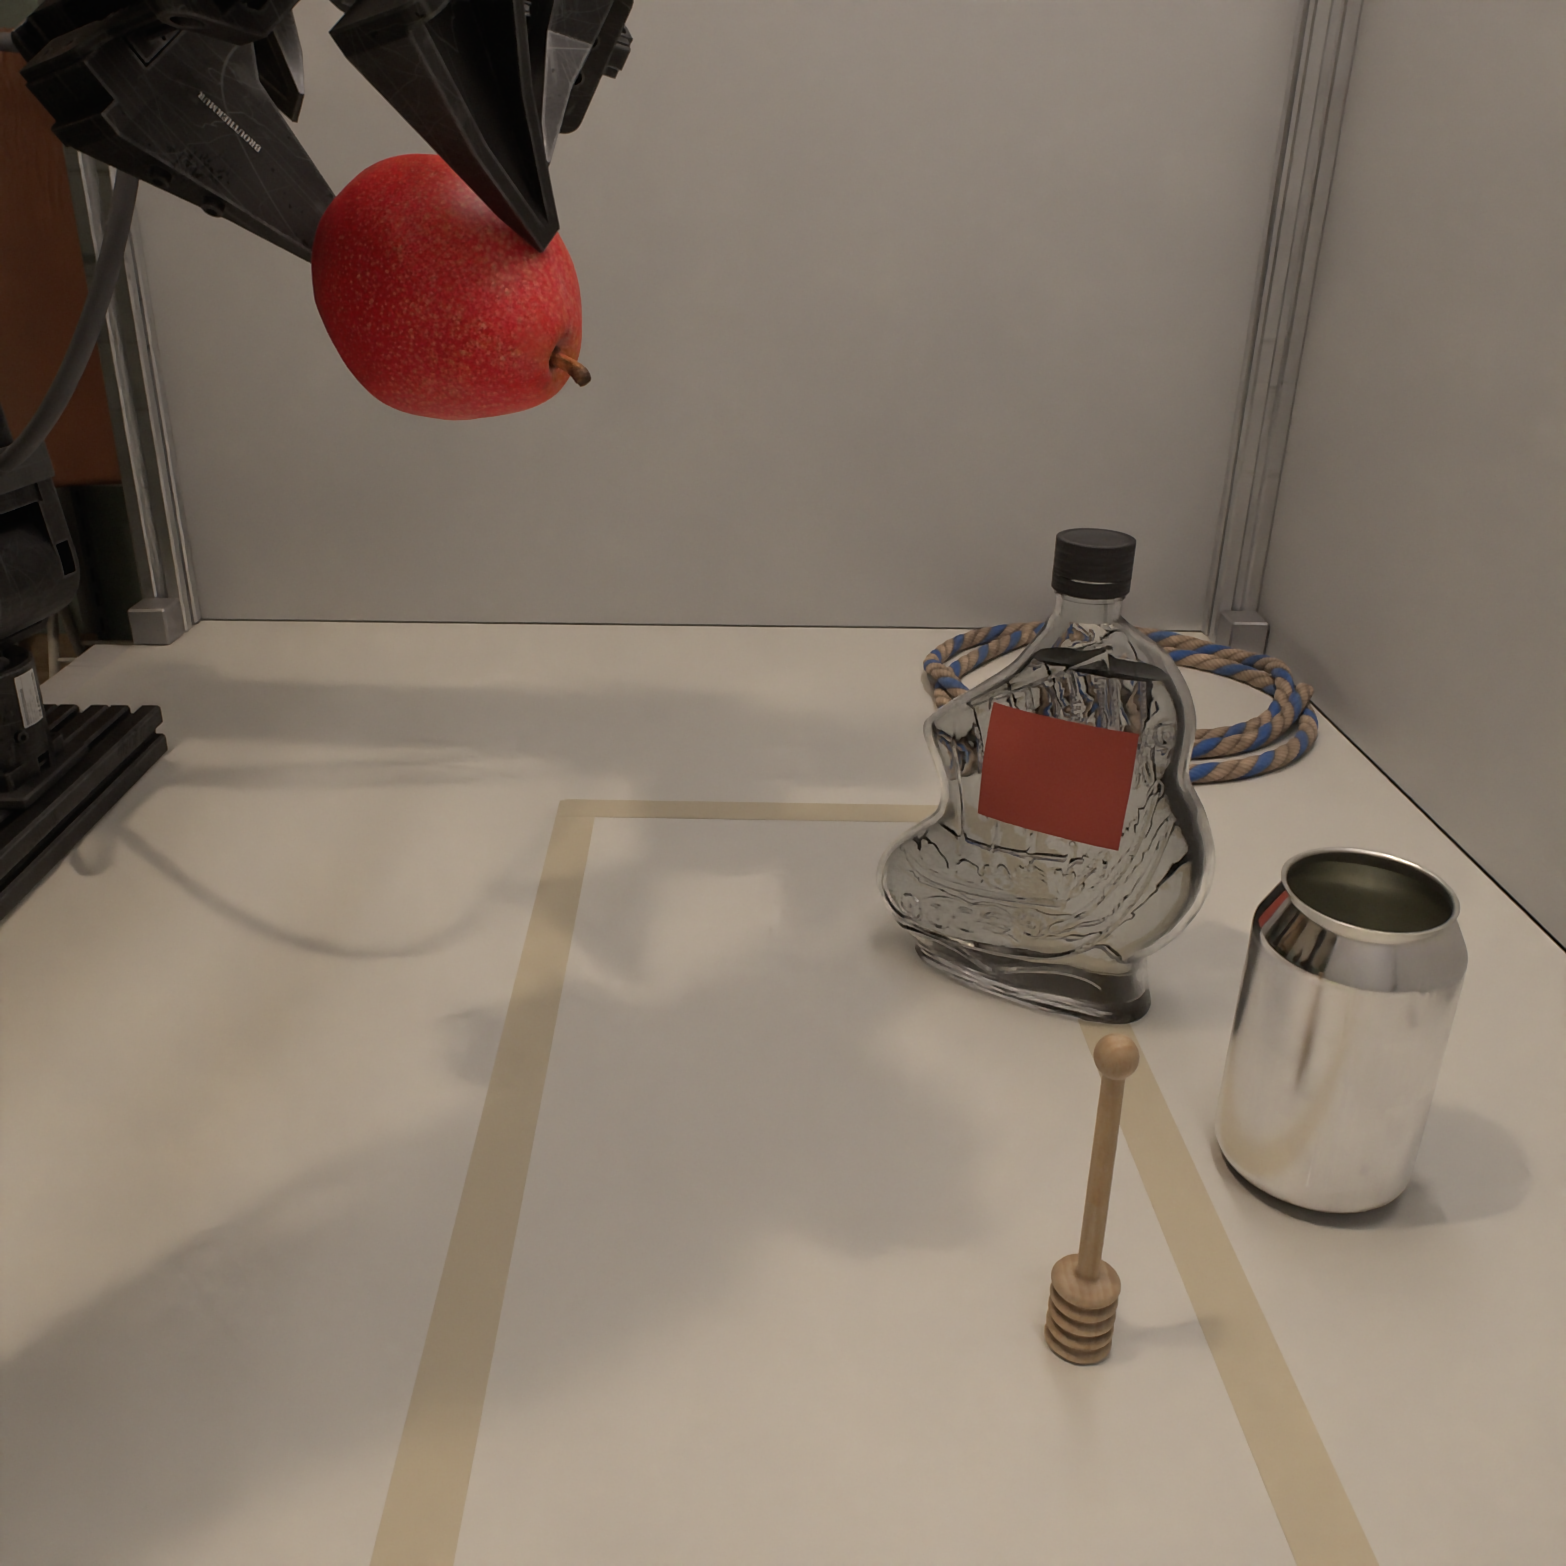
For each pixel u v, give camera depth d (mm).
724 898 660
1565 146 634
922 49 881
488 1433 383
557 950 615
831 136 902
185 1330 415
